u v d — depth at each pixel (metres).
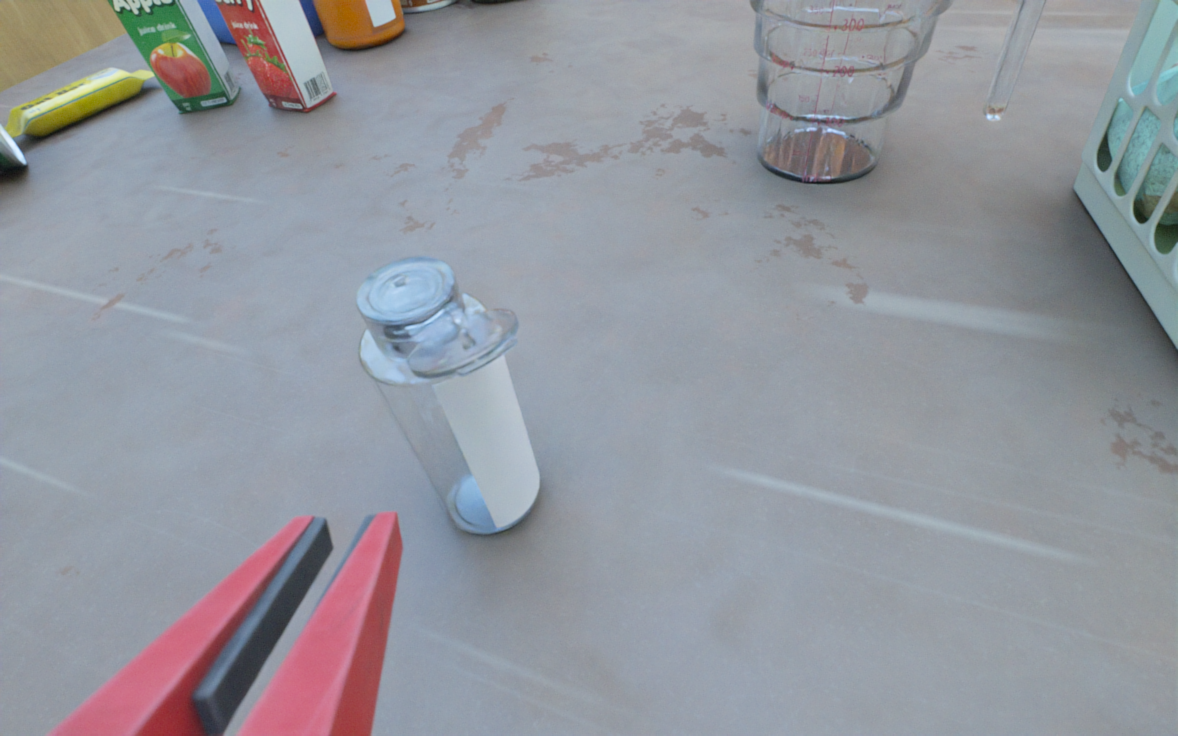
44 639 0.194
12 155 0.412
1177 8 0.247
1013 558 0.180
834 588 0.180
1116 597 0.170
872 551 0.186
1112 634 0.164
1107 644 0.163
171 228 0.358
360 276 0.308
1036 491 0.194
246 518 0.217
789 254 0.285
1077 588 0.173
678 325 0.261
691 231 0.305
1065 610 0.169
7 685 0.185
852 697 0.160
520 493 0.192
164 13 0.424
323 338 0.278
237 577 0.079
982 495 0.195
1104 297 0.247
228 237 0.345
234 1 0.401
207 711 0.064
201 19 0.448
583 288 0.284
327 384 0.258
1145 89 0.237
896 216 0.297
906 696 0.159
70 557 0.213
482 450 0.166
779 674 0.166
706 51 0.455
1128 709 0.152
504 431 0.170
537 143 0.384
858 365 0.236
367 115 0.438
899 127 0.353
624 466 0.216
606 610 0.182
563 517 0.204
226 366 0.272
